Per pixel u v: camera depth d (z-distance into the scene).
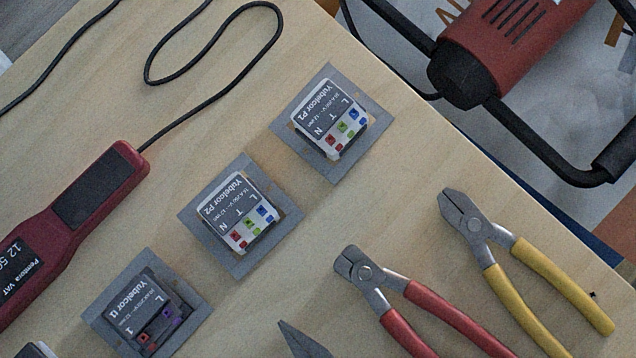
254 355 0.968
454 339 0.967
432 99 1.302
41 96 1.035
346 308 0.976
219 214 0.963
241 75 1.031
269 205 0.974
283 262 0.988
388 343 0.967
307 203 1.002
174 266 0.990
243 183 0.969
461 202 0.986
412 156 1.011
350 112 0.984
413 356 0.956
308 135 0.988
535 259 0.970
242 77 1.032
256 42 1.044
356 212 0.999
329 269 0.986
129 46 1.046
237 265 0.979
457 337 0.967
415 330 0.970
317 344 0.958
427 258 0.986
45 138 1.024
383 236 0.992
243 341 0.971
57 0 1.887
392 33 1.412
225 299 0.981
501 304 0.974
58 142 1.023
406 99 1.025
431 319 0.972
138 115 1.028
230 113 1.026
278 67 1.037
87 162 1.017
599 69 1.355
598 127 1.338
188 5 1.055
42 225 0.976
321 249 0.991
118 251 0.995
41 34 1.871
